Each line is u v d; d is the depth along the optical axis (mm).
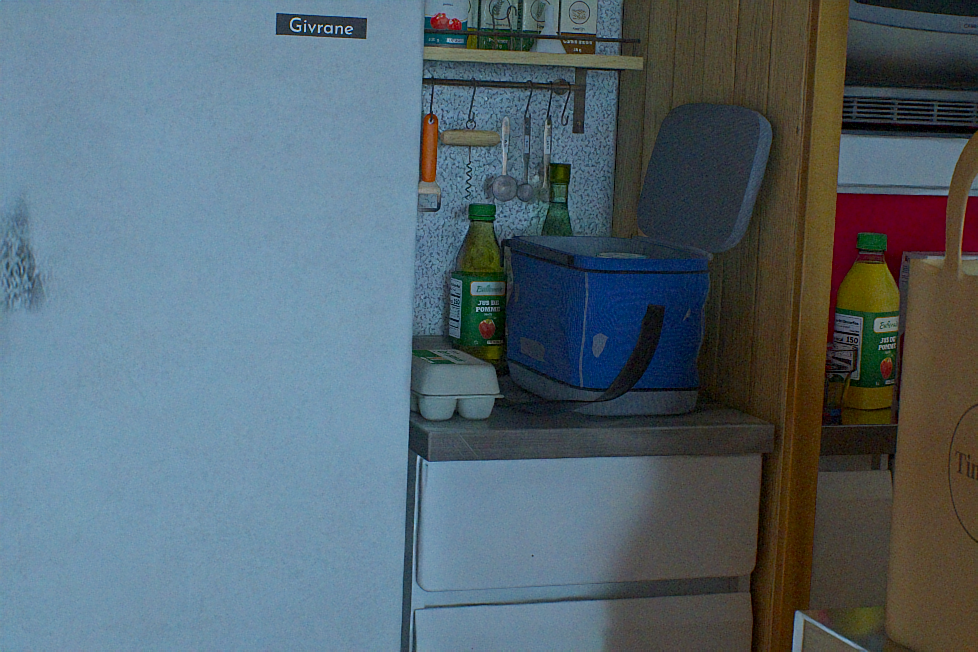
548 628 2421
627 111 2932
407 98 2210
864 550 2535
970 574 1408
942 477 1443
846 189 2893
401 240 2231
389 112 2205
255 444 2207
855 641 1509
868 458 2567
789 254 2448
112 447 2153
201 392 2178
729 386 2609
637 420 2444
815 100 2388
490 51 2686
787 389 2454
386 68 2197
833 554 2520
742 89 2571
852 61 2617
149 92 2112
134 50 2101
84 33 2081
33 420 2120
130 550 2176
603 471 2415
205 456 2190
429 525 2347
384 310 2236
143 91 2110
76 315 2120
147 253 2136
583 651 2440
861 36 2616
